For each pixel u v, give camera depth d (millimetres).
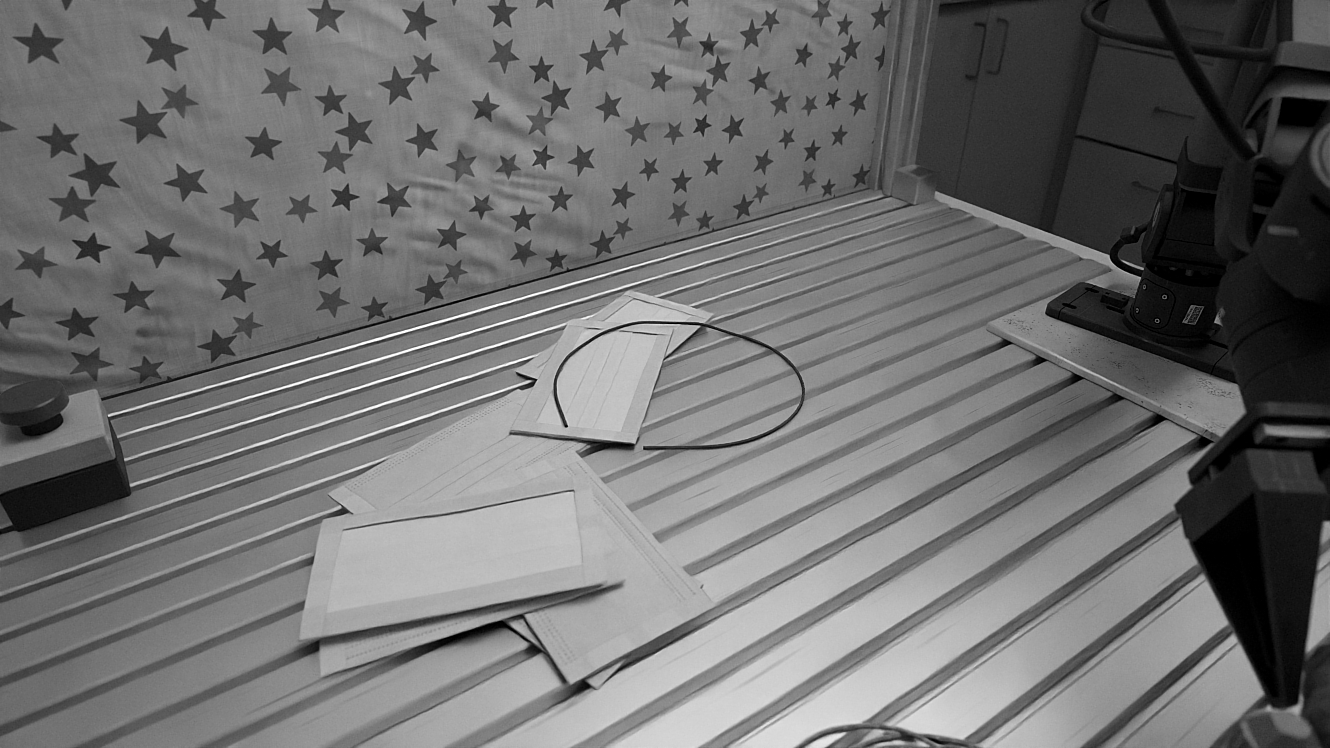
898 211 1043
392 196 764
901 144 1054
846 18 967
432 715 446
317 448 642
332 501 591
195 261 696
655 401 694
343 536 543
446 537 539
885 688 459
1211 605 507
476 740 441
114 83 613
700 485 604
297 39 666
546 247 878
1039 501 587
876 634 490
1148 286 729
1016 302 838
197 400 698
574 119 831
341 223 749
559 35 785
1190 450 651
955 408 683
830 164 1056
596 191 882
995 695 455
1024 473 613
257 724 447
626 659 474
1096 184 2564
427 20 714
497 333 790
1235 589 381
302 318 767
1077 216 2646
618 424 657
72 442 560
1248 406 403
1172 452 634
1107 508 599
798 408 679
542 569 509
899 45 1012
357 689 460
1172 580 525
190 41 627
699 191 959
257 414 681
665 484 605
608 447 642
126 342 694
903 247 952
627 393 694
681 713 447
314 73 684
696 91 897
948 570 533
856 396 699
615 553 532
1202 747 429
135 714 448
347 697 456
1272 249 379
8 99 584
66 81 597
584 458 631
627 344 754
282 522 573
